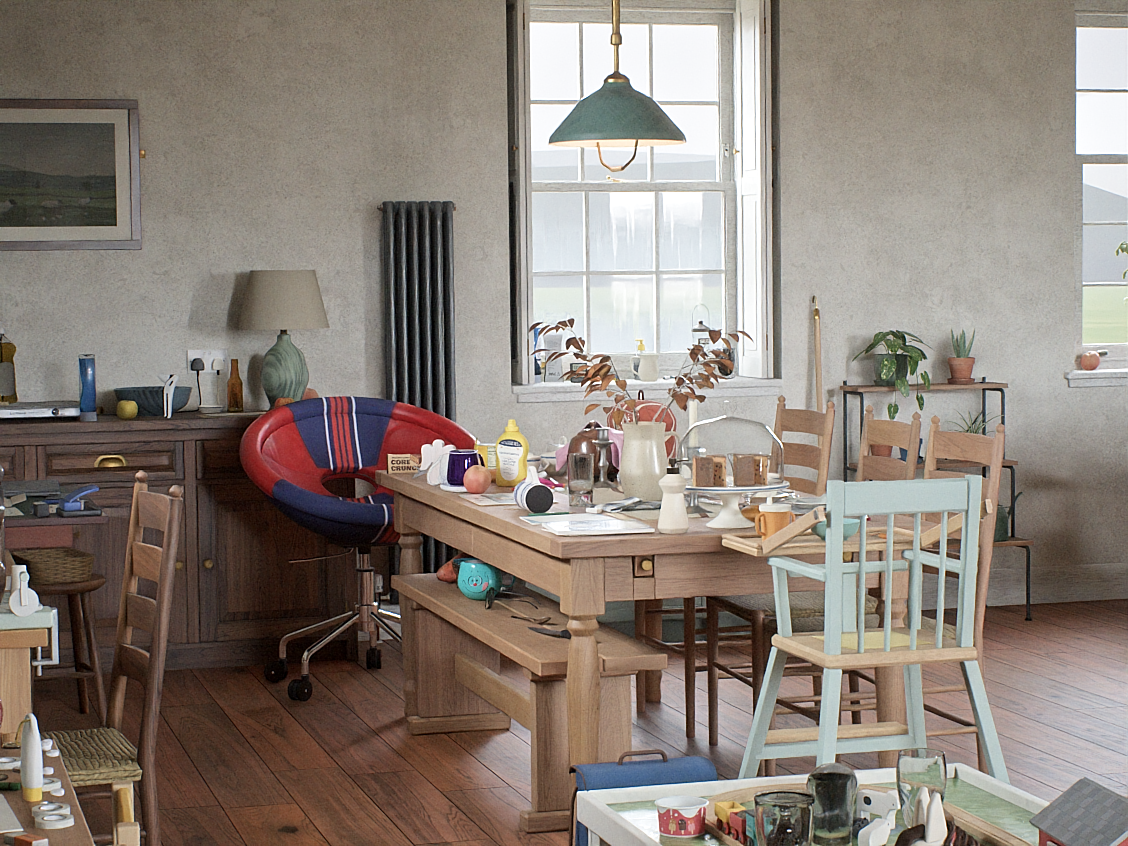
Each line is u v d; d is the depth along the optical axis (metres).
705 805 3.929
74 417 8.221
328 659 8.449
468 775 6.503
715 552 5.598
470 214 8.947
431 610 6.718
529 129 8.978
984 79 9.492
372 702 7.625
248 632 8.321
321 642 7.733
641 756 6.728
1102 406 9.718
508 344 9.016
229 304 8.718
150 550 4.774
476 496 6.468
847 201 9.361
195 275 8.678
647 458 6.274
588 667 5.524
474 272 8.964
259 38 8.693
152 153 8.611
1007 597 9.627
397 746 6.913
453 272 8.806
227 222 8.699
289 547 8.345
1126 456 9.761
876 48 9.357
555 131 6.432
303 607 8.371
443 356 8.821
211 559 8.271
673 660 8.371
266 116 8.716
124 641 4.875
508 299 9.006
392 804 6.160
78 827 2.922
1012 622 9.163
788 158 9.283
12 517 6.107
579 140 6.326
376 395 8.888
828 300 9.362
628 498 6.172
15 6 8.450
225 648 8.346
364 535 7.579
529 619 6.291
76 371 8.581
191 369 8.673
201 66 8.641
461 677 7.012
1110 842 3.305
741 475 5.662
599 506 6.097
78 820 2.959
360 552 7.894
